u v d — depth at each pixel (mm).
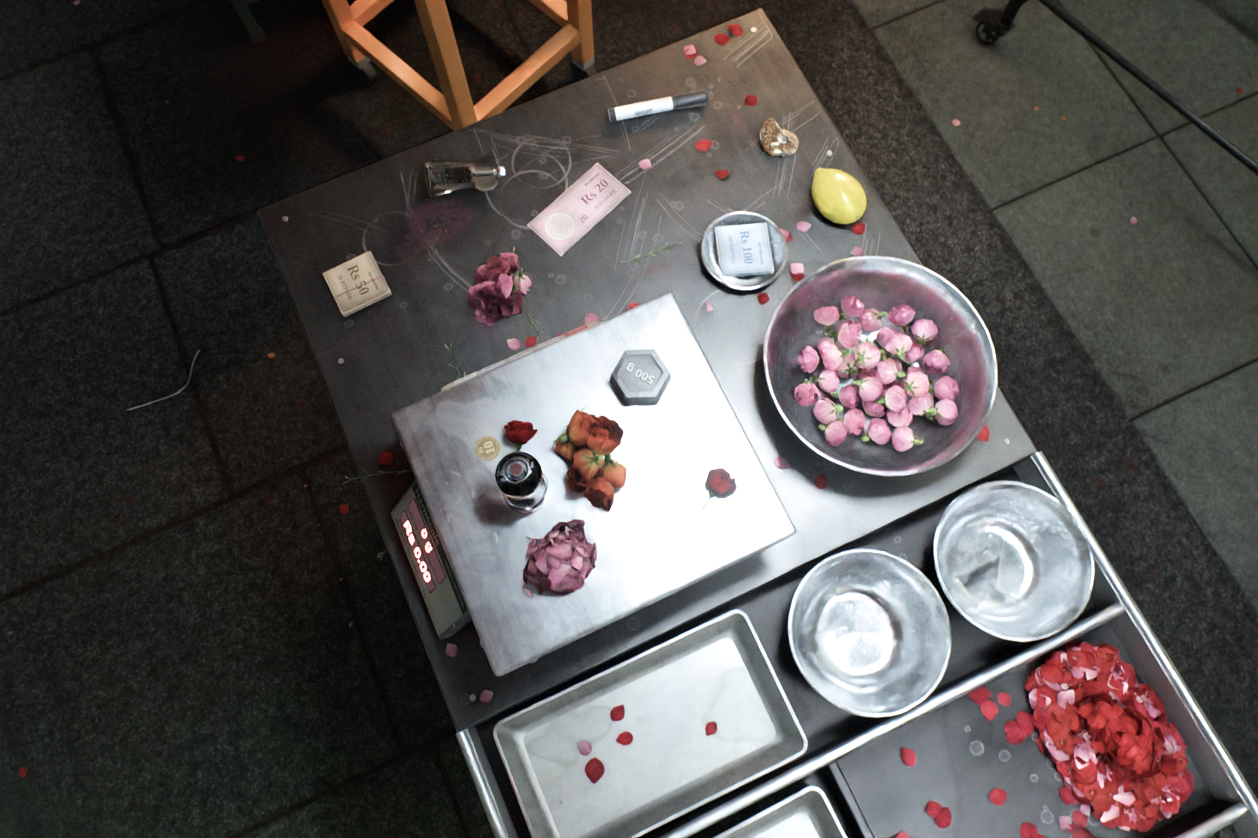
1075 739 1050
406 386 1152
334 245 1212
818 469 1114
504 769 1071
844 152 1245
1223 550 1930
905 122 2248
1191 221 2161
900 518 1096
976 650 1104
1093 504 1960
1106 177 2198
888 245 1203
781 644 1109
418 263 1203
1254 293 2104
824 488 1105
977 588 1124
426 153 1253
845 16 2344
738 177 1236
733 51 1296
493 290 1148
